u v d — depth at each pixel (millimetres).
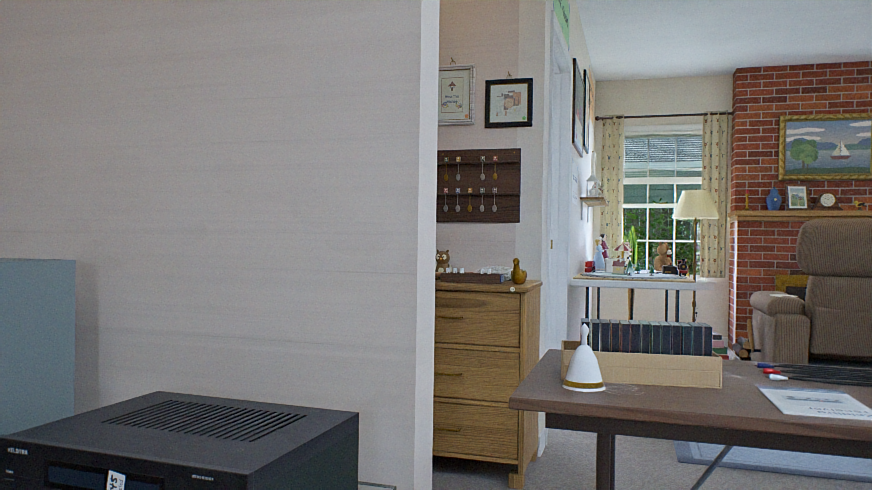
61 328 1362
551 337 4075
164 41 1444
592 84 6178
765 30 4982
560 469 2823
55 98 1530
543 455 3005
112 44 1484
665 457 3004
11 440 956
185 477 858
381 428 1299
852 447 1042
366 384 1308
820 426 1018
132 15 1469
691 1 4412
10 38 1568
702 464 2904
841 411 1081
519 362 2590
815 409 1092
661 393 1204
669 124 6426
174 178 1437
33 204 1548
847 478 2752
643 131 6508
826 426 1015
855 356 4003
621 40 5284
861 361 4025
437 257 2999
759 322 4425
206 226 1414
